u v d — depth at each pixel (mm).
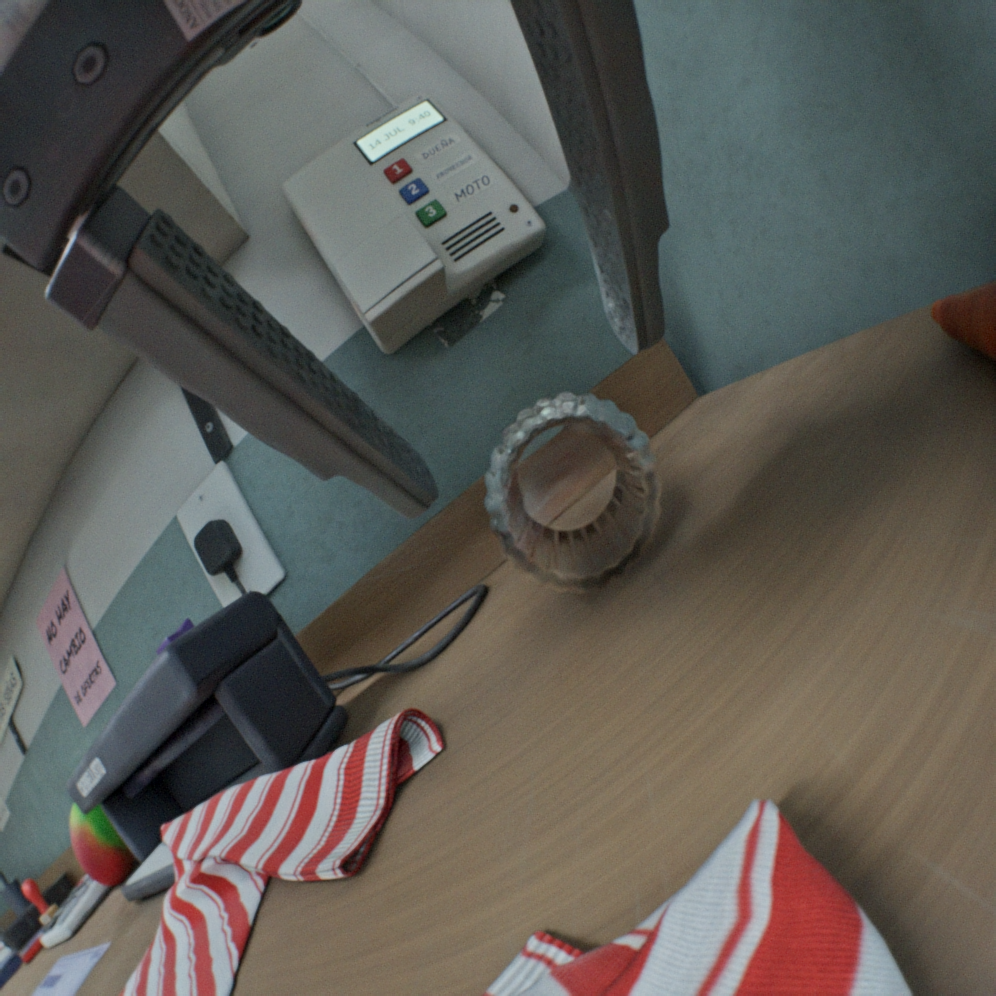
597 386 336
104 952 83
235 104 312
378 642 331
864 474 79
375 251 258
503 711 121
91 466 319
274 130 320
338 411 84
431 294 287
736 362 297
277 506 339
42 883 296
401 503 113
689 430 263
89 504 320
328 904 78
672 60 156
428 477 123
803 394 153
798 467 110
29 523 293
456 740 124
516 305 346
